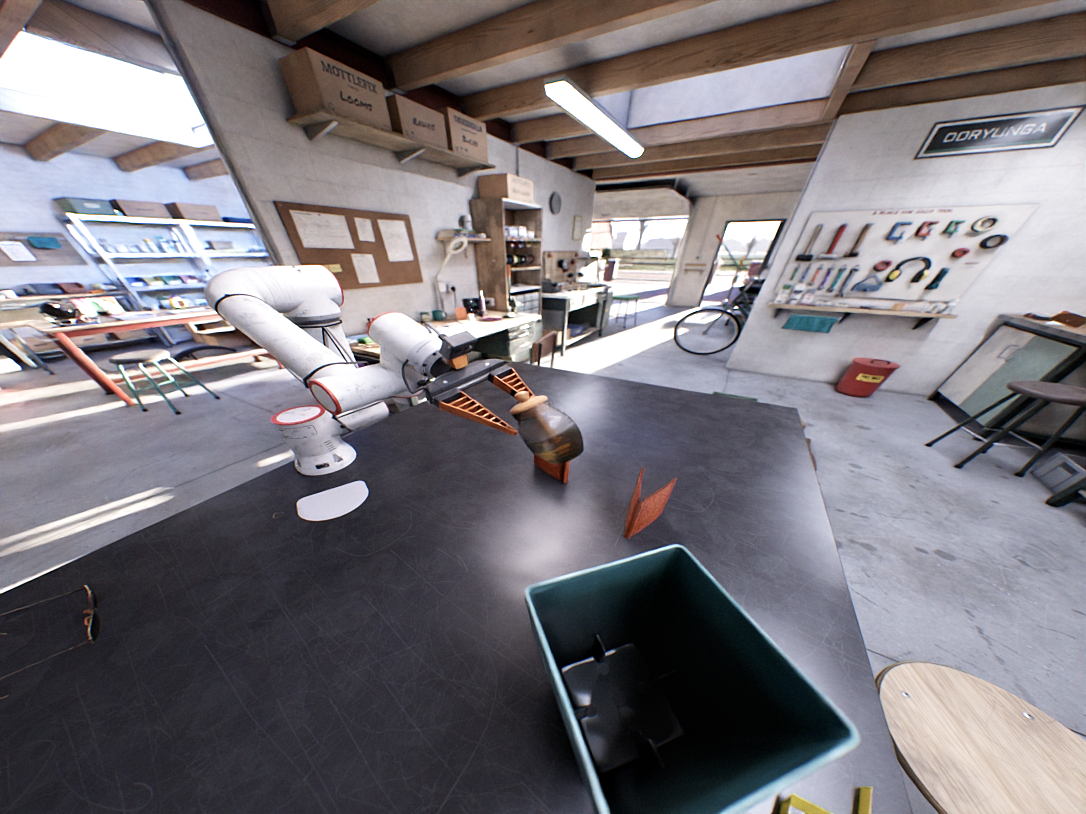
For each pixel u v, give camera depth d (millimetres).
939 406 2627
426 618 534
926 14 1277
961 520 1510
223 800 357
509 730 409
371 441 1030
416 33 1563
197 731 408
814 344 2966
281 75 1466
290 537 684
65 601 558
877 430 2271
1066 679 949
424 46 1639
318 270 707
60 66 2211
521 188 2622
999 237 2137
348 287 2031
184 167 4088
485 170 2625
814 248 2583
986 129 1942
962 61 1599
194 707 429
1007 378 2090
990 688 580
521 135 2665
